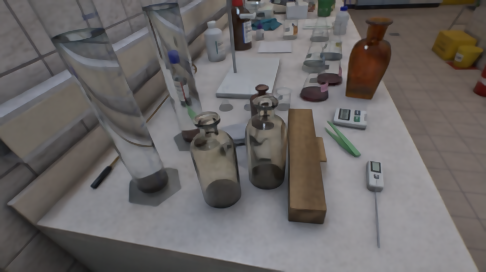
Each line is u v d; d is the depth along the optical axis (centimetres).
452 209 136.9
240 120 70.0
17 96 43.0
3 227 43.3
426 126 195.6
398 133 60.6
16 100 41.8
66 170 52.7
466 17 416.7
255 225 43.6
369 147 57.4
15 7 42.2
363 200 46.1
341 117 64.5
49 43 48.4
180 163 57.7
